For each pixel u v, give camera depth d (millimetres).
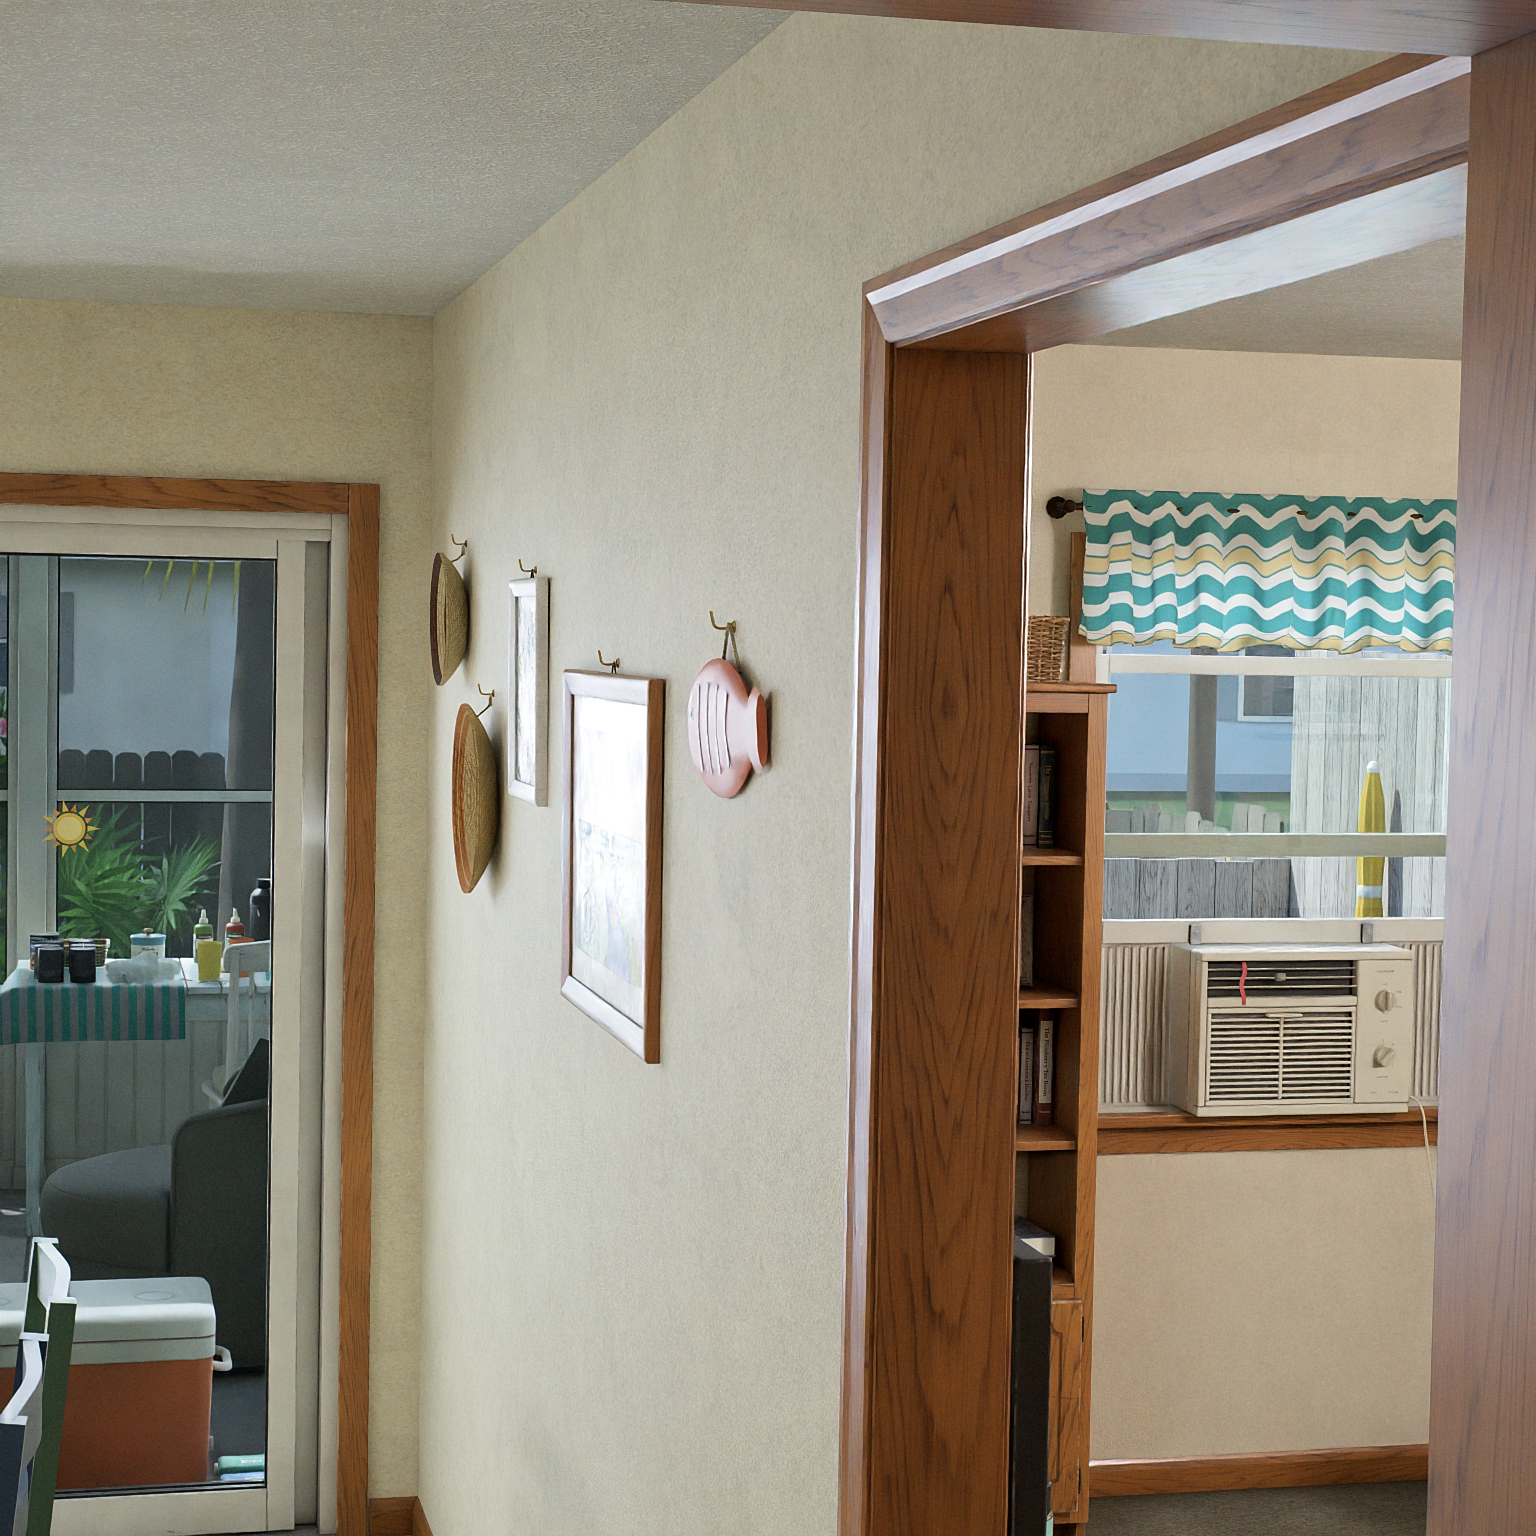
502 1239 4659
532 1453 4337
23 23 2921
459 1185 5188
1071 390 5971
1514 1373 1135
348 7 2812
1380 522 6047
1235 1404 6179
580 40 2949
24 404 5485
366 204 4144
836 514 2628
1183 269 1878
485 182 3914
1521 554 1133
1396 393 6141
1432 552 6090
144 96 3317
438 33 2928
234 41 2990
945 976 2480
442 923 5457
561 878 3994
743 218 3006
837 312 2629
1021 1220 5882
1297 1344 6205
